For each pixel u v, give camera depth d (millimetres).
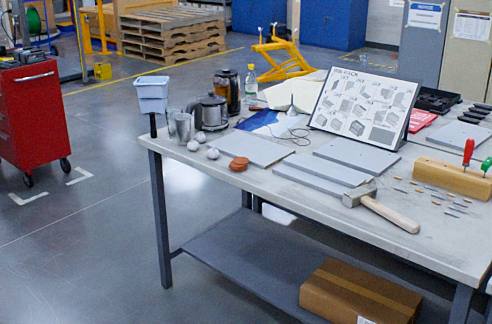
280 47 5715
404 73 4174
